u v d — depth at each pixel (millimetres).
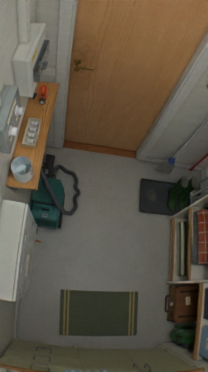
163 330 2063
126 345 1966
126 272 2223
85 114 2159
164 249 2357
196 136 2161
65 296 2054
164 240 2389
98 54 1532
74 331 1948
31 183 1327
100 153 2609
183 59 1488
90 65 1630
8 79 1019
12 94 963
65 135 2499
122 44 1438
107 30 1346
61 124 2162
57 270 2132
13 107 986
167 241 2390
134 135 2400
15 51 1012
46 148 2532
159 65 1569
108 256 2252
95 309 2052
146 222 2426
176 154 2313
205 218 1838
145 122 2191
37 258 2140
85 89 1863
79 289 2102
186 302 2034
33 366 1198
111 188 2493
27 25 949
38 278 2077
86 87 1842
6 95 957
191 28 1250
